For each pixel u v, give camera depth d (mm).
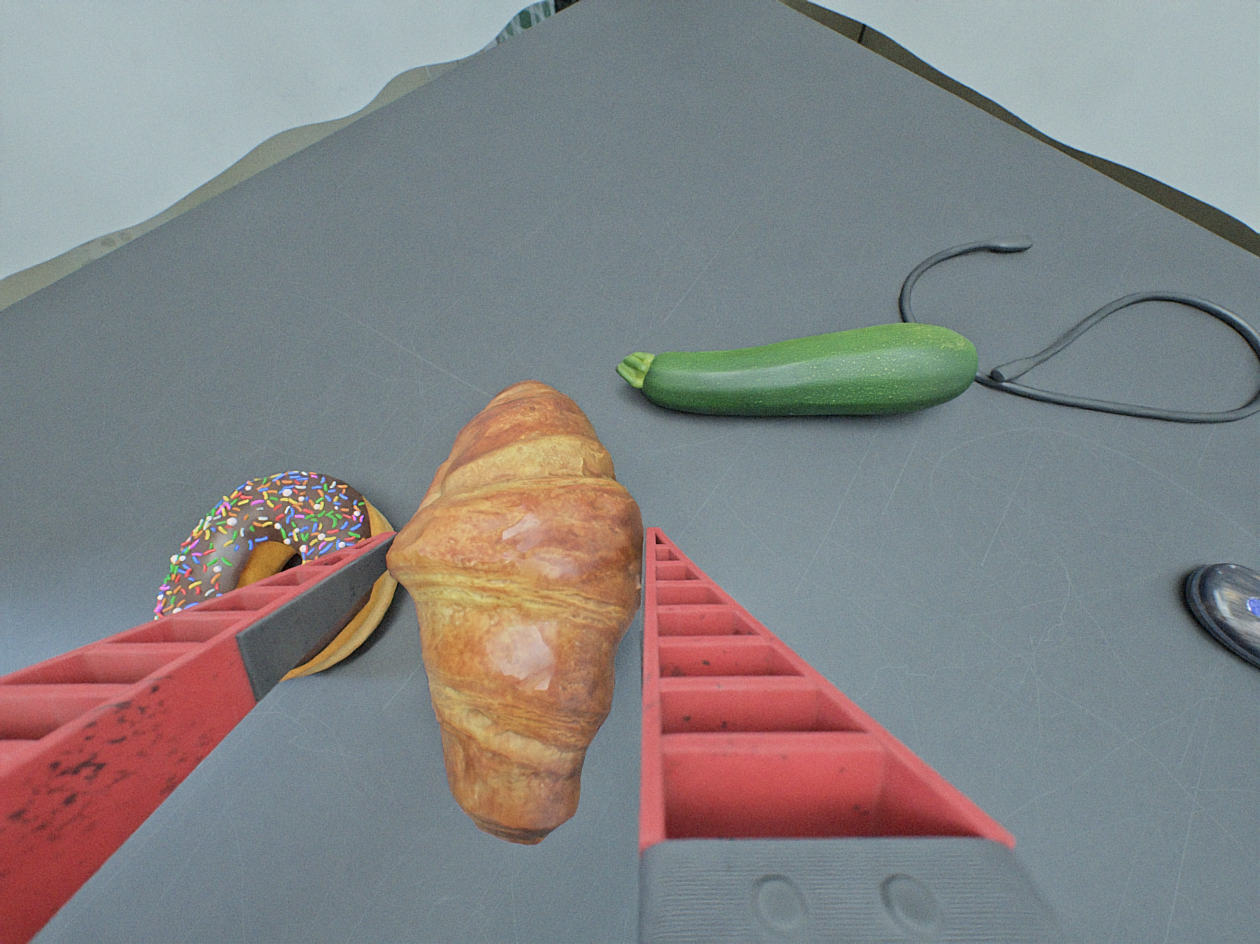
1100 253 330
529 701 118
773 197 356
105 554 266
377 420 294
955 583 251
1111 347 302
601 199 359
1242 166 322
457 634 124
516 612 124
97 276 341
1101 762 221
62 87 295
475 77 416
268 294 332
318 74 370
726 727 74
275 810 220
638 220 350
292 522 226
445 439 288
